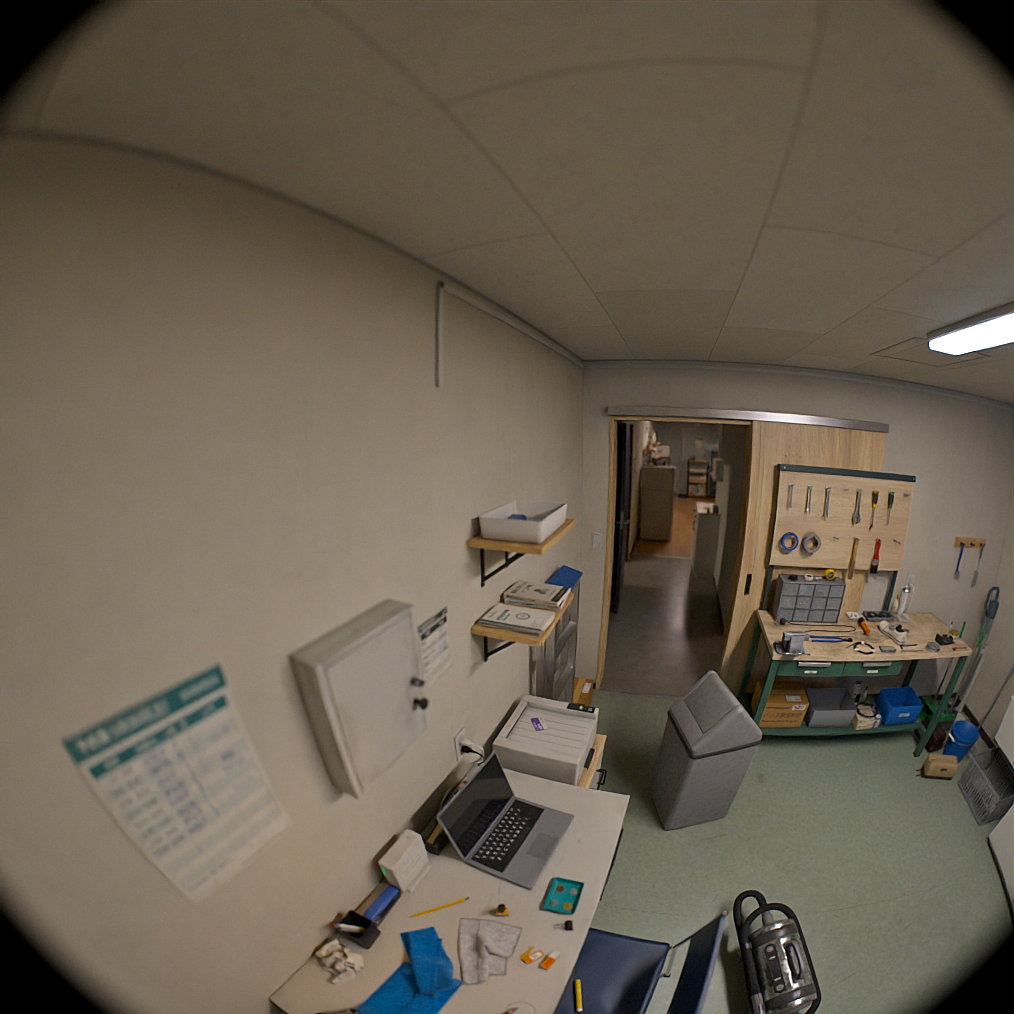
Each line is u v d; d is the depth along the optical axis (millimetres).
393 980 450
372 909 643
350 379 739
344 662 658
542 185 559
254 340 520
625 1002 476
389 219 652
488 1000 421
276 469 597
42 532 238
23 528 212
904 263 511
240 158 345
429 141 417
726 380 2202
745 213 556
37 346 201
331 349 680
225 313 459
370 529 833
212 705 456
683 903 1067
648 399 2410
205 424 463
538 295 1213
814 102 218
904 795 1158
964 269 395
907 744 1523
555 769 1304
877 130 207
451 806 931
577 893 768
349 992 383
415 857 817
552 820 1053
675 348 1961
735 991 527
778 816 1424
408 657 846
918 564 1824
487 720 1458
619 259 884
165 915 223
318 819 630
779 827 1349
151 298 339
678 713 1647
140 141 206
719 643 3397
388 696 776
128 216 259
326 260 622
